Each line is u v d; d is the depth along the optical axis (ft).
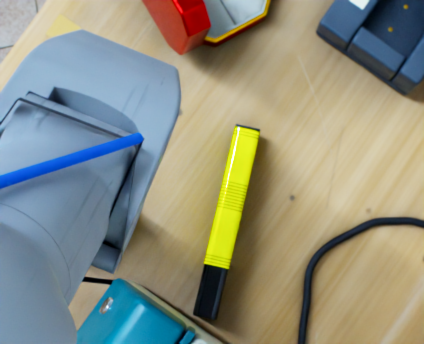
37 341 1.083
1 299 1.065
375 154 2.661
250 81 2.682
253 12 2.626
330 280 2.653
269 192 2.669
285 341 2.652
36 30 2.712
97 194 1.413
